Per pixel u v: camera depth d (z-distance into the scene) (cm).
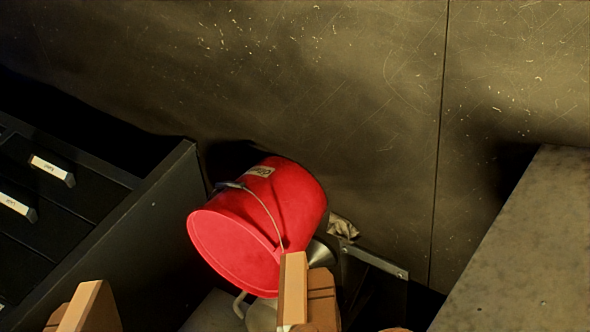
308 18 159.1
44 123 266.4
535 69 135.4
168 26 188.4
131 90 218.5
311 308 19.6
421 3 140.0
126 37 202.1
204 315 267.5
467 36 139.0
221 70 188.0
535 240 127.9
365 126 171.4
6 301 185.8
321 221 207.4
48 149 219.4
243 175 195.8
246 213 181.9
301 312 18.8
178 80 201.6
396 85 157.4
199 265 242.7
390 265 200.1
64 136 264.1
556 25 127.2
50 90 247.2
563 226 128.1
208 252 202.7
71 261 192.0
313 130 183.0
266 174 191.9
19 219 202.9
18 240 198.2
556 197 133.7
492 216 167.2
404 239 191.3
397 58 152.3
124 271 209.8
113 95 226.2
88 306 20.8
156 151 233.9
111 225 198.6
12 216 203.8
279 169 193.3
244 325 263.5
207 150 216.6
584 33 125.3
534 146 147.2
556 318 114.9
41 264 192.4
